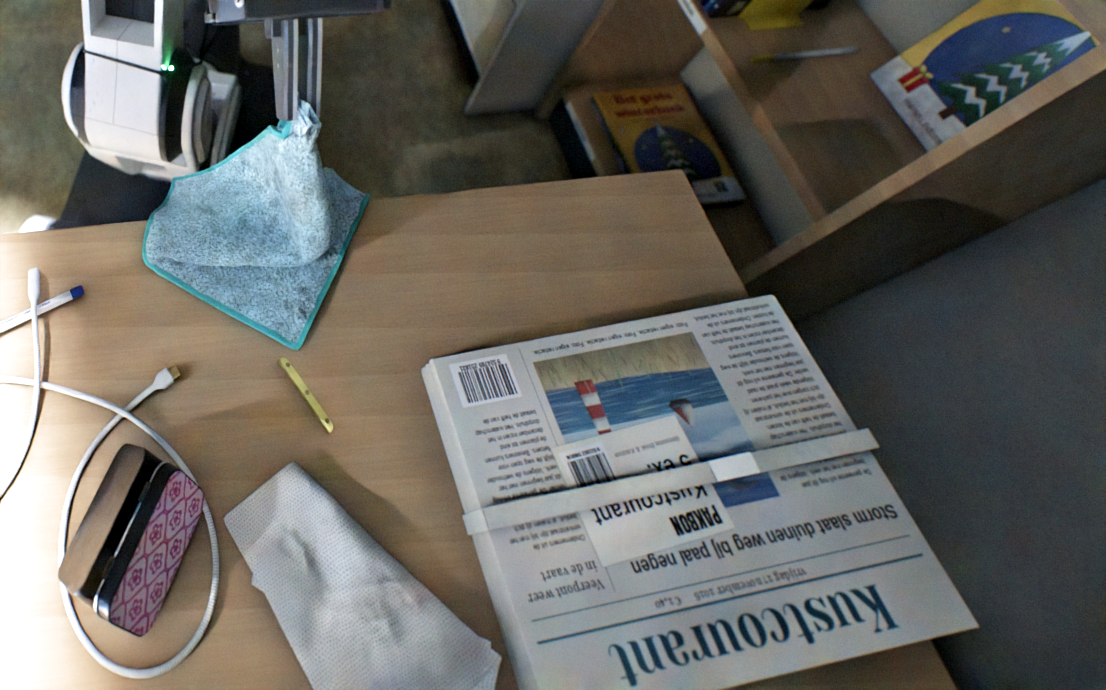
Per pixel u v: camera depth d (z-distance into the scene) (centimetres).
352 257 52.7
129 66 74.0
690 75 142.8
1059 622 88.4
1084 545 85.3
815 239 88.6
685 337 45.9
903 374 105.5
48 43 168.7
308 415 46.6
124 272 52.2
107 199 125.4
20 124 156.0
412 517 43.3
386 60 164.8
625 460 41.9
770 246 124.8
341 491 44.1
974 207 84.2
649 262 52.2
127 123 77.4
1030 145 71.2
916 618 37.6
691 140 133.7
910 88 94.3
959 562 99.7
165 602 41.0
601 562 39.1
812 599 38.1
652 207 54.7
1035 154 73.2
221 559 42.2
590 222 54.0
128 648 39.9
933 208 83.1
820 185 89.9
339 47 167.1
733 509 40.5
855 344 112.8
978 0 91.1
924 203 81.5
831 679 38.8
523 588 38.5
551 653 36.9
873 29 104.1
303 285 51.0
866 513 40.3
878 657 39.3
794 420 43.1
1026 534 91.2
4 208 144.6
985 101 86.7
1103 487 83.1
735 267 122.7
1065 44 80.0
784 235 123.3
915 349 103.5
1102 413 82.6
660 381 44.4
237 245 51.0
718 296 50.7
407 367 48.2
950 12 94.4
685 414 43.3
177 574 41.8
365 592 39.8
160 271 51.8
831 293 109.0
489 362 45.2
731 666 36.6
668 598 38.2
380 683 38.5
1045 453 88.5
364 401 47.0
